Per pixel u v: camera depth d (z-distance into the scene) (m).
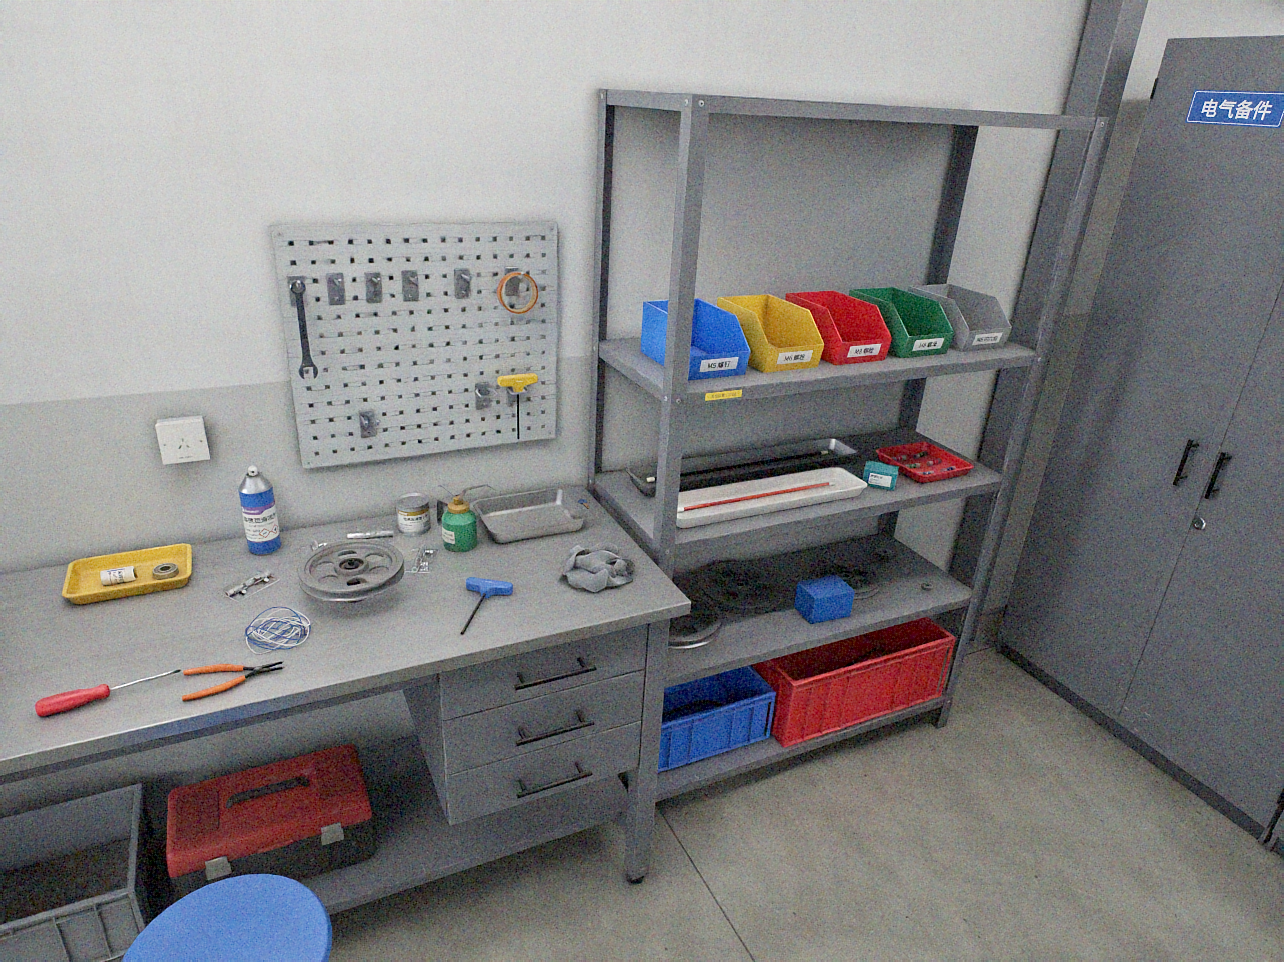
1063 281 2.082
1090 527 2.631
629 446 2.238
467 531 1.846
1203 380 2.258
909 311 2.199
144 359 1.653
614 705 1.795
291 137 1.607
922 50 2.132
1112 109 2.336
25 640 1.501
